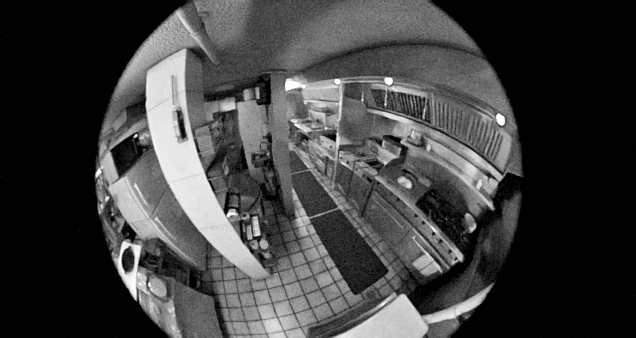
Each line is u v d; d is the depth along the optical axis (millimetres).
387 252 1540
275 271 1390
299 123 4228
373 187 1742
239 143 3390
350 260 1510
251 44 375
